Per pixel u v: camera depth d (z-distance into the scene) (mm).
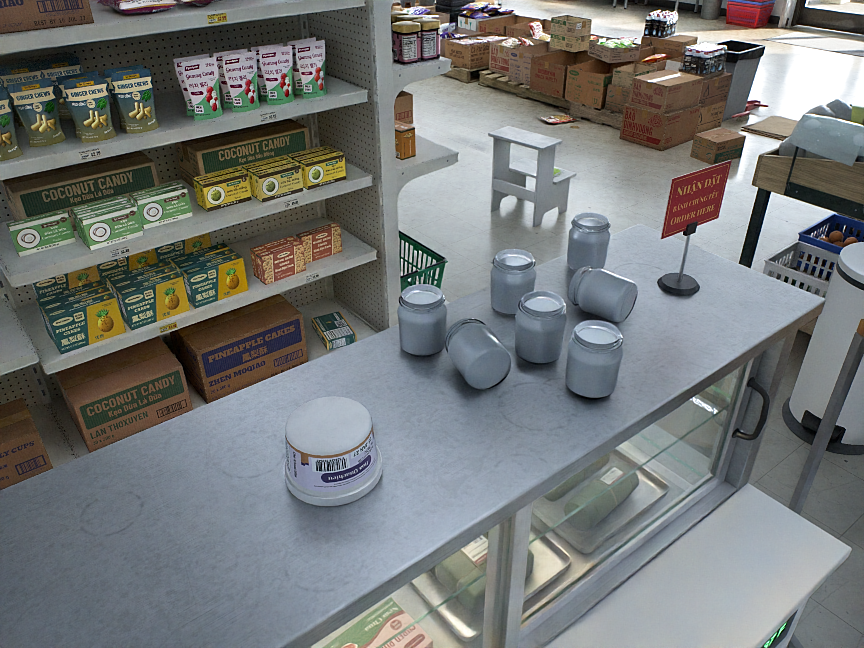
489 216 4424
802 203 4551
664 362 1022
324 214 3038
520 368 1012
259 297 2528
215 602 695
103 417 2359
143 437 897
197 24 1989
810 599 2117
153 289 2286
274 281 2559
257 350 2642
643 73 5651
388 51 2381
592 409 935
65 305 2185
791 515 1352
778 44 8462
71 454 2405
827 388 2596
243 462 858
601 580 1225
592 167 5117
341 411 818
